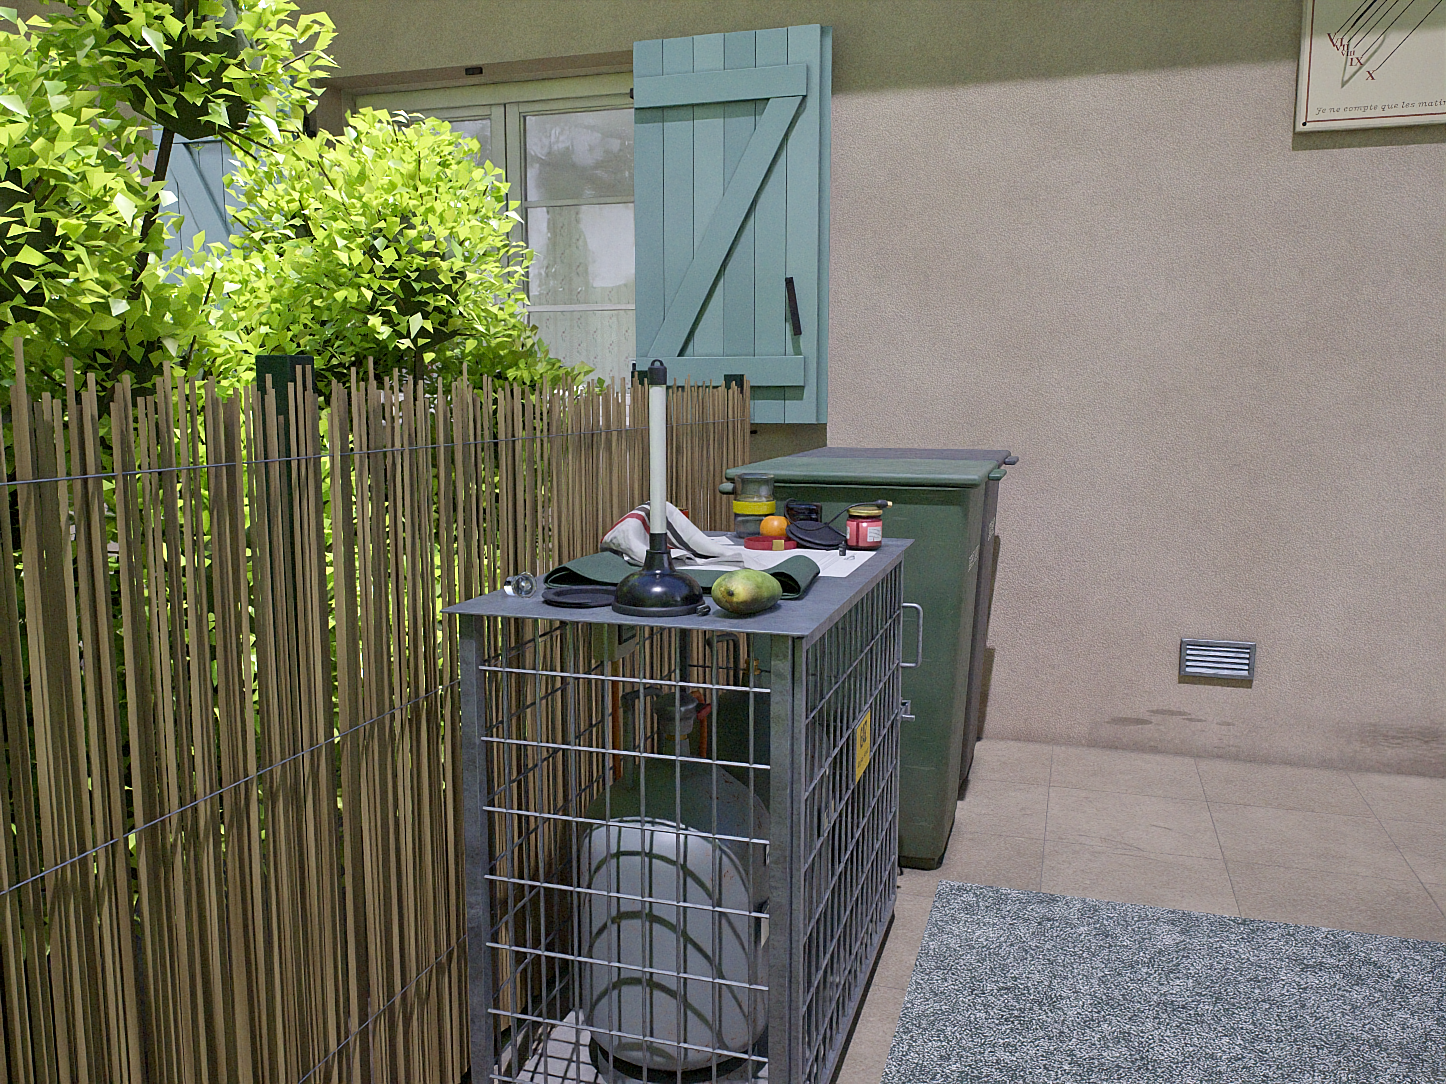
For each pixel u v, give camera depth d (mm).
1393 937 962
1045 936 964
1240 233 3216
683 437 2656
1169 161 3248
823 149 3461
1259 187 3188
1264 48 3144
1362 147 3103
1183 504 3346
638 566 1866
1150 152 3260
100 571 1080
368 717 1504
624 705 1707
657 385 1521
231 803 1267
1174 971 906
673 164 3574
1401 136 3073
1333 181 3133
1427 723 3224
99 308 1514
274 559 1324
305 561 1374
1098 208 3318
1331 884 2533
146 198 1565
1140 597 3412
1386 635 3228
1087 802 3035
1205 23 3180
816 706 1559
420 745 1645
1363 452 3191
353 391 1451
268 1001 1343
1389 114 3056
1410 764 3249
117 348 1659
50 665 1037
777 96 3432
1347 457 3204
